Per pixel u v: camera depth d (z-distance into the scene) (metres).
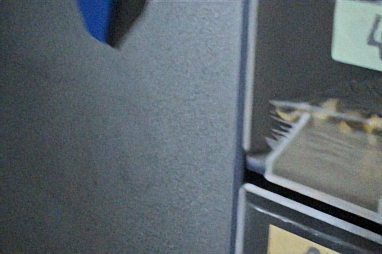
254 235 0.191
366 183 0.169
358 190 0.165
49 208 0.845
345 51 0.153
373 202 0.159
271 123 0.186
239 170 0.185
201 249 0.676
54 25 0.780
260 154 0.184
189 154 0.667
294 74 0.187
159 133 0.690
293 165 0.178
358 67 0.204
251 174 0.185
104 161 0.757
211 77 0.632
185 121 0.663
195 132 0.657
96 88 0.746
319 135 0.174
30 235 0.886
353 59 0.152
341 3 0.152
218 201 0.651
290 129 0.179
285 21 0.181
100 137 0.755
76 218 0.810
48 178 0.836
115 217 0.759
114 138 0.739
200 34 0.633
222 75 0.623
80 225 0.807
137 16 0.119
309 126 0.175
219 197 0.649
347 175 0.173
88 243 0.802
